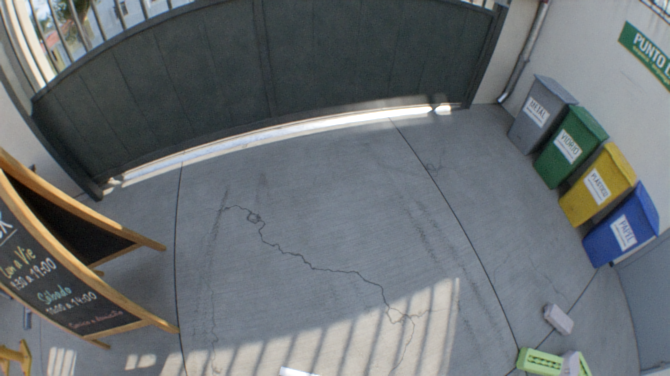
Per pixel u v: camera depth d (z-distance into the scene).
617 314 0.614
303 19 0.844
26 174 0.203
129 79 0.730
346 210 1.074
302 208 1.075
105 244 0.624
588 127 0.737
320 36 0.940
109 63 0.610
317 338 0.765
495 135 1.468
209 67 0.885
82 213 0.426
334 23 0.898
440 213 1.073
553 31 0.900
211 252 0.936
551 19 0.855
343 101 1.318
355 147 1.306
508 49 1.241
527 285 0.844
